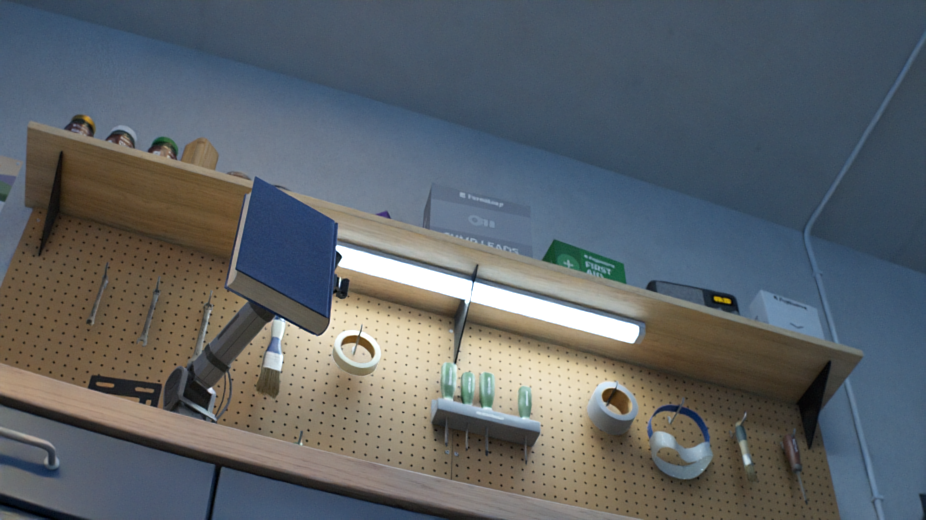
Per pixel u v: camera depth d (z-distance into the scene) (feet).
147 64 9.062
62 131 7.074
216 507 4.026
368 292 7.972
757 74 9.411
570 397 7.910
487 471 7.187
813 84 9.448
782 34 9.109
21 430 3.933
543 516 4.453
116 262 7.340
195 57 9.344
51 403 4.011
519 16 9.120
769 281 9.889
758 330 8.144
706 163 10.123
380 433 7.114
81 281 7.114
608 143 10.008
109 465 3.979
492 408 7.590
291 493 4.189
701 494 7.659
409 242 7.624
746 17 9.016
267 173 8.612
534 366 8.009
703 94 9.589
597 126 9.880
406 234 7.574
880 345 9.818
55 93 8.423
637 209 9.947
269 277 4.821
